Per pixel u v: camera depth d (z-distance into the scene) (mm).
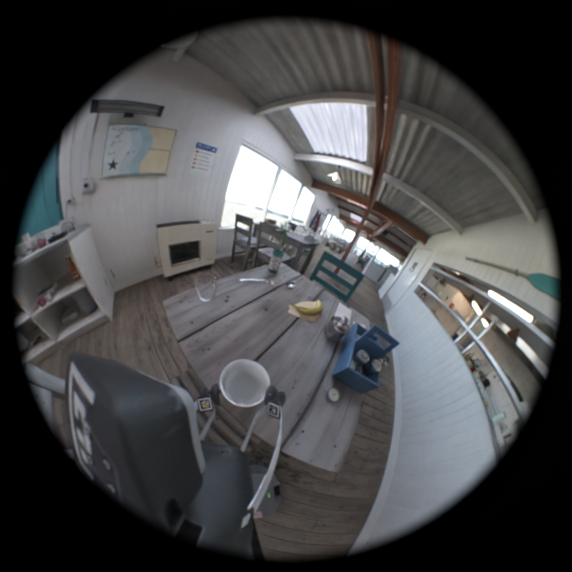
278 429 147
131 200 398
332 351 362
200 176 892
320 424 166
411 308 1564
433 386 415
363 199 2204
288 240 1828
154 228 821
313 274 1123
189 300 327
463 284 503
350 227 10493
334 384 264
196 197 1053
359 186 1880
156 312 806
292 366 286
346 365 256
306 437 137
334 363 323
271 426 150
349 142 828
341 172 1736
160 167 435
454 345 410
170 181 648
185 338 237
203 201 1171
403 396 684
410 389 667
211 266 1690
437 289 2018
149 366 455
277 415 100
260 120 684
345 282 978
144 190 464
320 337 399
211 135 548
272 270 634
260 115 573
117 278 586
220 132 579
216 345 260
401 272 2615
